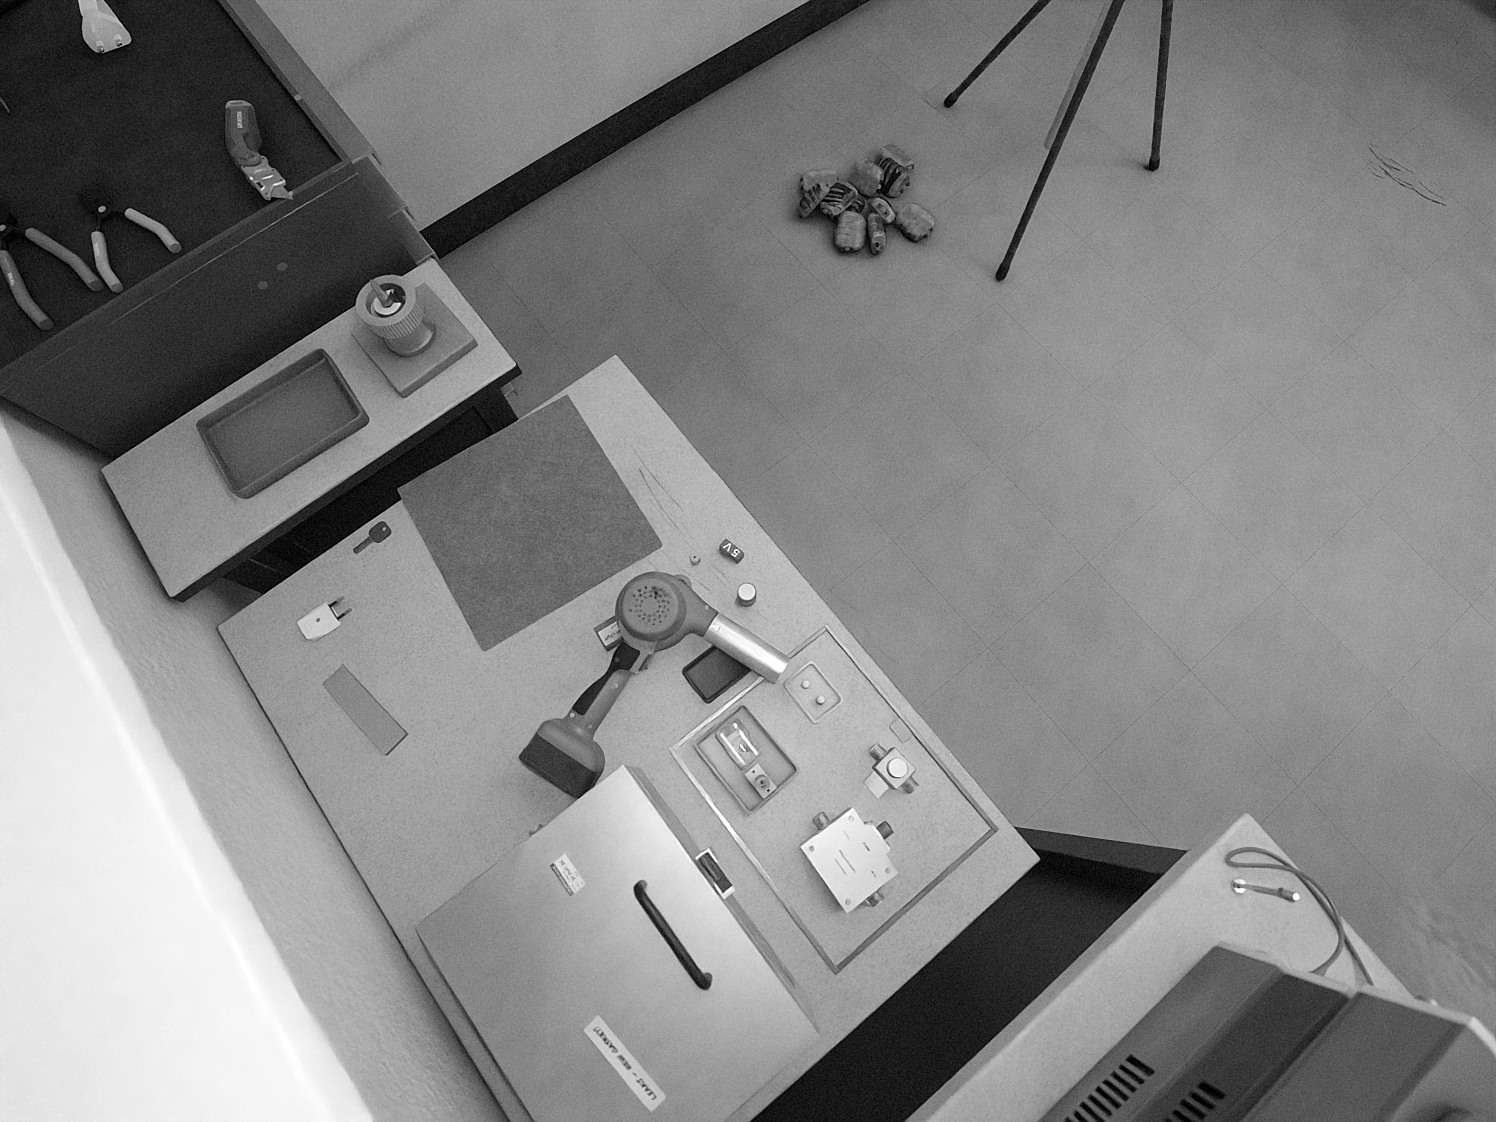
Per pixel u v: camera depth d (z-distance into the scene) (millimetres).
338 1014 639
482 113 1676
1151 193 1952
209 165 832
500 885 704
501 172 1834
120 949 219
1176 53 2096
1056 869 1185
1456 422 1755
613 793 727
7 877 225
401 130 1585
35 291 786
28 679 243
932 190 1959
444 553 925
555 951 687
